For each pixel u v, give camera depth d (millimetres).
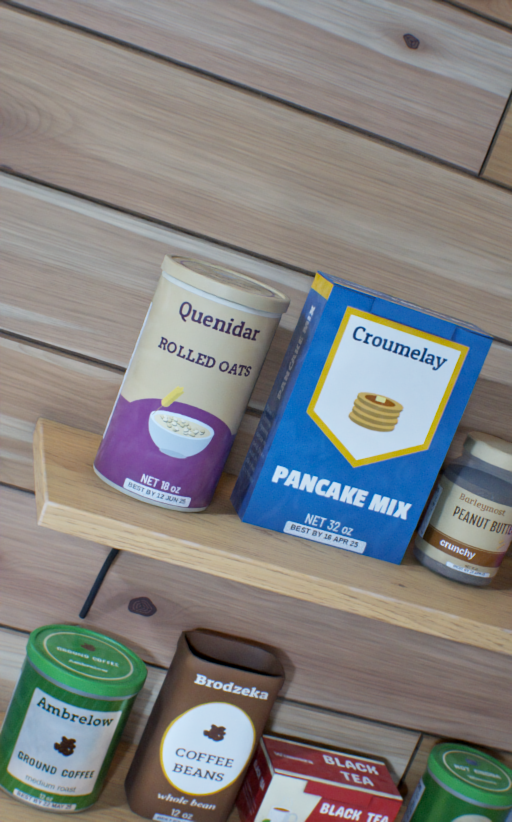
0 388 1208
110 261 1195
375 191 1220
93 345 1212
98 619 1287
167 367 1065
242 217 1205
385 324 1110
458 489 1176
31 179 1169
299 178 1205
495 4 1191
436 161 1229
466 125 1218
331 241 1226
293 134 1193
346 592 1068
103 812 1181
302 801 1221
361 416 1128
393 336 1114
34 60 1135
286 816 1223
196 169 1186
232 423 1095
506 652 1111
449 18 1188
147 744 1198
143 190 1183
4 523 1244
